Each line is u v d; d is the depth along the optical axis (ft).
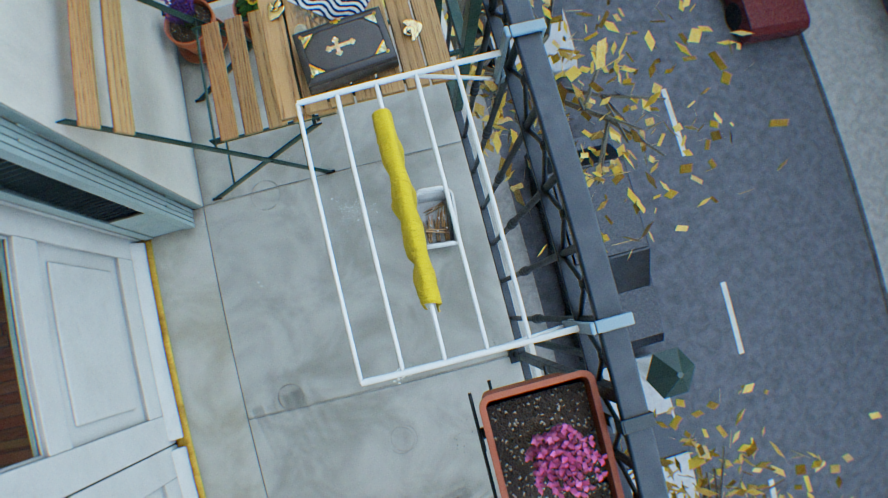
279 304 5.834
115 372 4.856
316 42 3.512
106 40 3.696
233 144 6.044
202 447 5.651
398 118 6.076
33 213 4.122
